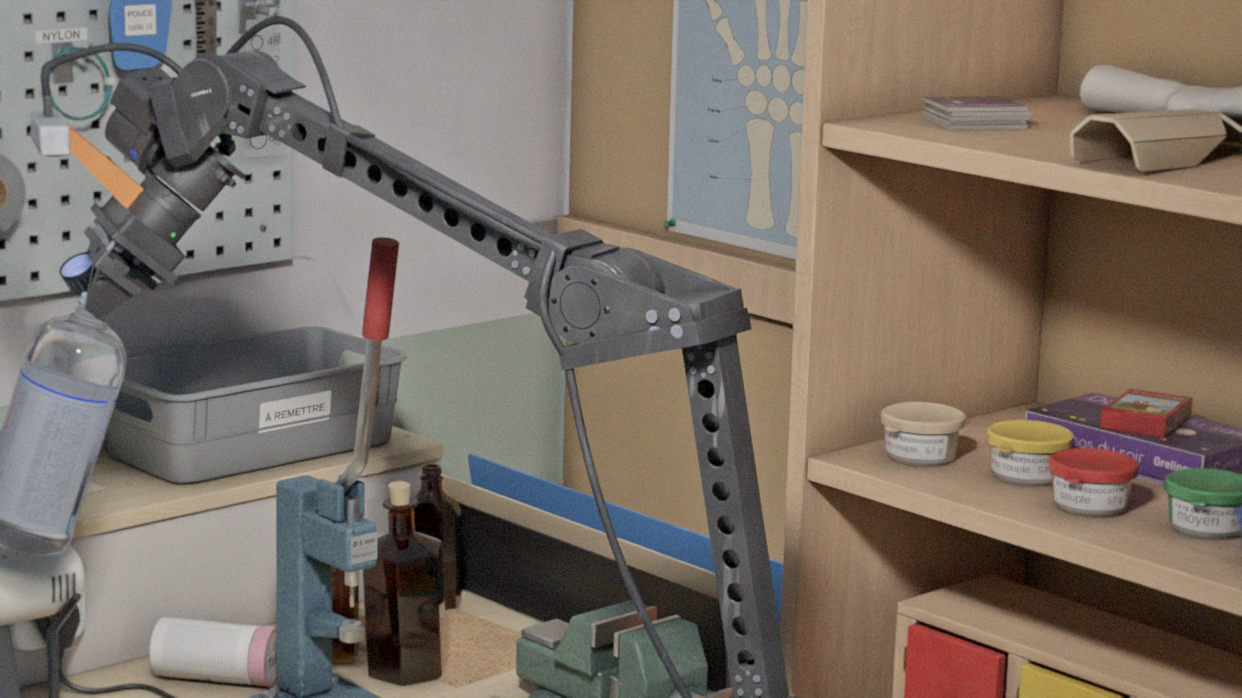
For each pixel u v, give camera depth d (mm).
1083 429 2436
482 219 2061
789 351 2929
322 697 2479
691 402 1994
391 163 2070
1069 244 2613
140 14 2659
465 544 2879
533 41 3095
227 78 2147
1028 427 2408
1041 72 2575
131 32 2655
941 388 2564
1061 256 2622
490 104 3069
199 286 2836
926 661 2468
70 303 2729
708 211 2992
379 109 2958
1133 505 2321
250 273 2879
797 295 2419
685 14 2973
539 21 3096
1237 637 2527
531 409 3208
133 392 2656
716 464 2020
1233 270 2471
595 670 2429
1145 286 2550
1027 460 2360
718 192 2975
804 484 2451
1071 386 2636
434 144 3022
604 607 2718
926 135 2312
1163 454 2375
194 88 2152
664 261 2043
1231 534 2245
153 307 2800
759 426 2982
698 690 2415
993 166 2228
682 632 2408
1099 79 2455
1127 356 2578
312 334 2905
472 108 3051
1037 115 2449
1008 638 2411
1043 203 2618
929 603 2501
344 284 2972
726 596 2011
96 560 2549
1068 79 2584
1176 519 2240
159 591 2608
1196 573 2138
